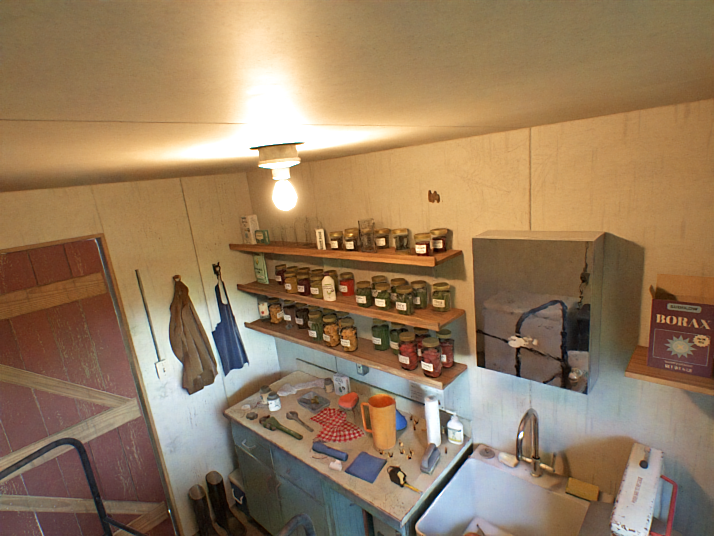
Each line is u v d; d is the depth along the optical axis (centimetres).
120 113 43.2
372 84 42.9
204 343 252.4
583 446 161.7
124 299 221.7
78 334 213.7
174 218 238.2
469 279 177.0
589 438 159.2
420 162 178.6
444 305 178.2
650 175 125.1
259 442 225.4
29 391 200.3
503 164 154.4
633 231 131.8
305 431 216.3
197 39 24.6
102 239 211.4
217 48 26.6
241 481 270.2
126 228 219.4
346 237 208.7
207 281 257.0
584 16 28.7
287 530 110.9
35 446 202.6
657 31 35.0
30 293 195.8
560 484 166.0
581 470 164.8
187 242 245.2
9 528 199.3
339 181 214.7
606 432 154.2
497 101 67.2
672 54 45.5
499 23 28.0
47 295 200.8
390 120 76.4
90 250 214.5
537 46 35.3
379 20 24.9
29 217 188.5
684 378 116.9
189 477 259.5
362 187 205.0
